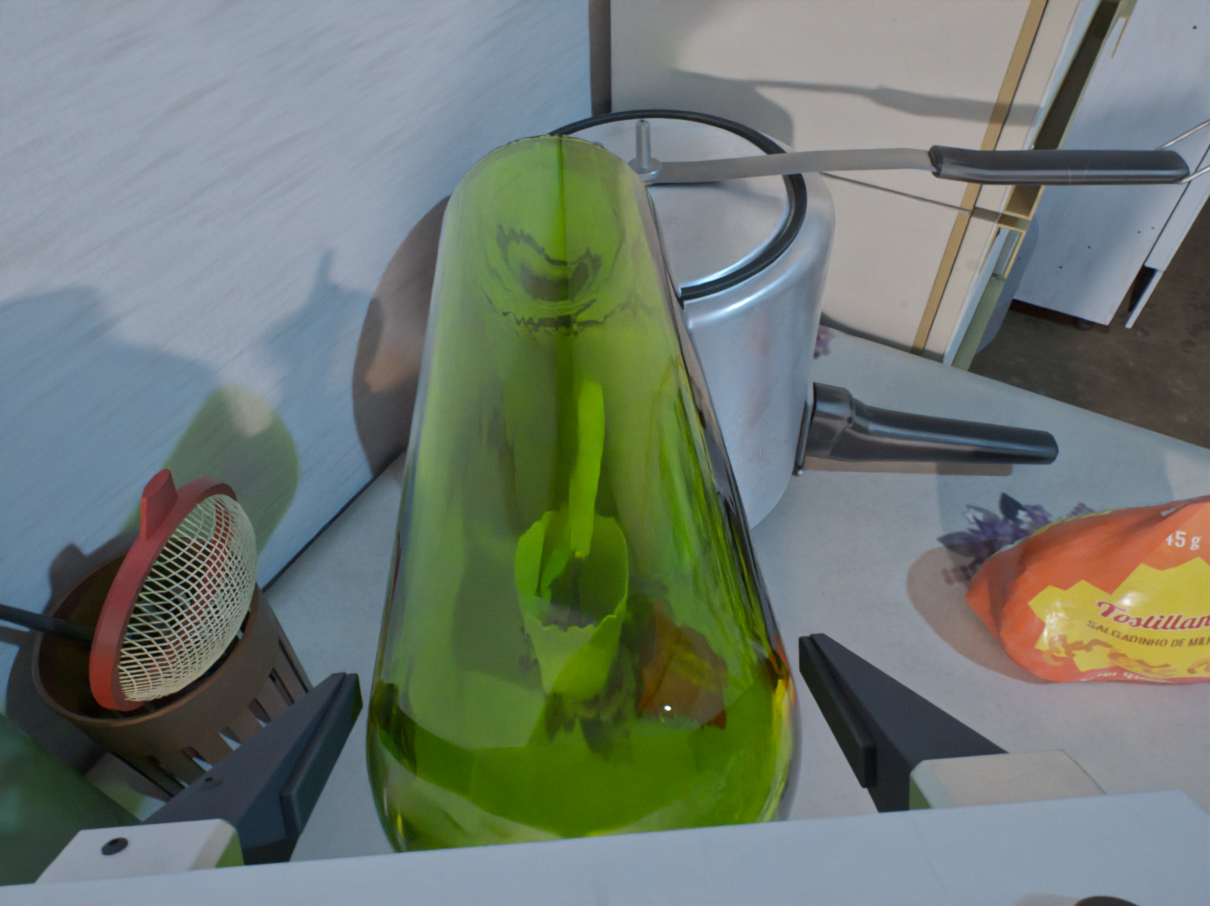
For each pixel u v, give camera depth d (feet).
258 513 1.711
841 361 2.229
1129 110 5.169
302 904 0.224
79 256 1.186
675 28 1.995
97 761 1.575
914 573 1.829
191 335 1.404
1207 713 1.603
